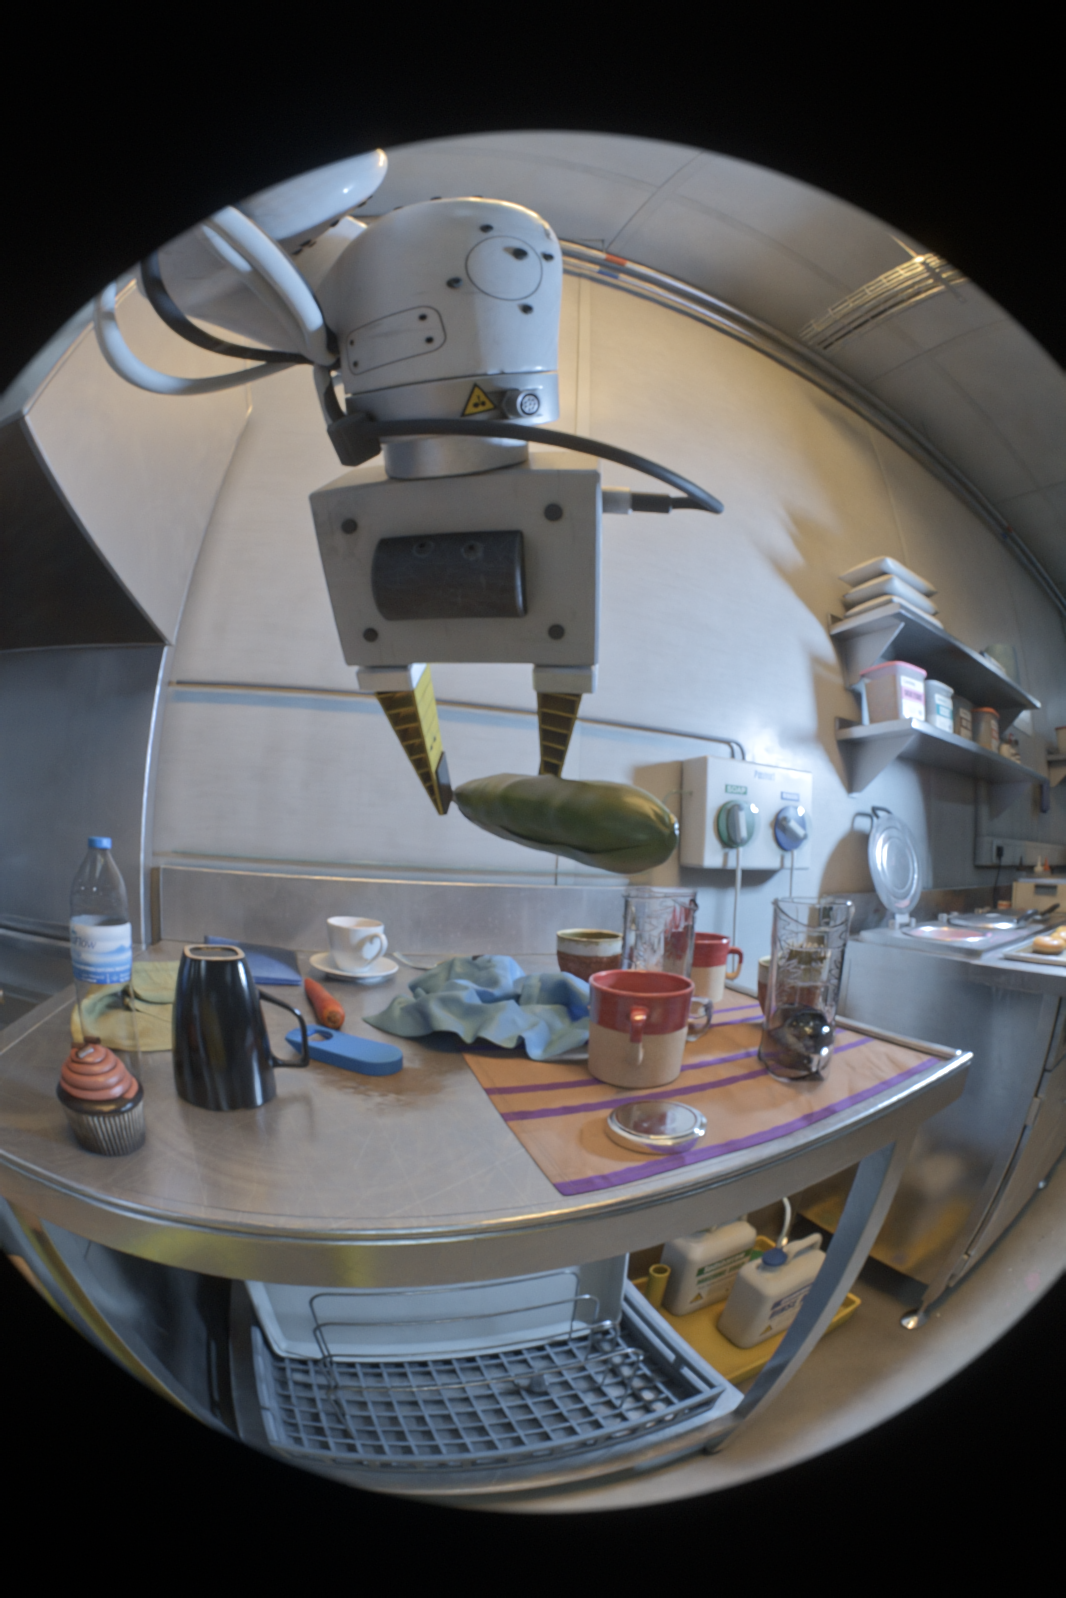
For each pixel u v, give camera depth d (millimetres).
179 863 785
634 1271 1059
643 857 191
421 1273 209
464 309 110
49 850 647
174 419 440
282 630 848
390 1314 579
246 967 338
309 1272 190
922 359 1129
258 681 835
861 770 1259
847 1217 409
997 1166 622
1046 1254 505
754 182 495
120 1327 155
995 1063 720
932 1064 397
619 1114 347
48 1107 209
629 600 1074
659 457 1118
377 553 181
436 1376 513
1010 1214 660
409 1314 590
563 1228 236
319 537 184
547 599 199
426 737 269
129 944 300
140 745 715
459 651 219
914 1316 605
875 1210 383
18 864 618
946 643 1154
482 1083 417
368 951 708
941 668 1335
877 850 1183
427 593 185
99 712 685
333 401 143
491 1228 223
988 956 838
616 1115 345
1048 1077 595
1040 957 706
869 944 1087
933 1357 405
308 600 863
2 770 604
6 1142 144
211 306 102
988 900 1581
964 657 1208
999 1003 747
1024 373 785
